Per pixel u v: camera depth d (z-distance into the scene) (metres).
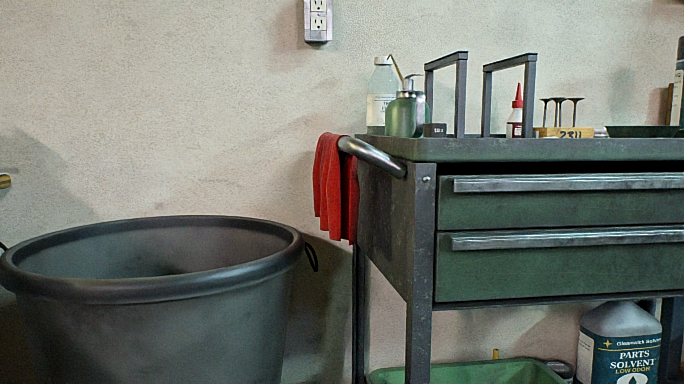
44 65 1.030
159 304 0.654
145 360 0.669
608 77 1.235
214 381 0.719
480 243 0.668
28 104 1.035
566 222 0.711
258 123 1.115
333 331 1.209
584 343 1.206
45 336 0.683
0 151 1.038
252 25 1.085
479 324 1.269
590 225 0.718
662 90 1.263
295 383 1.211
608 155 0.710
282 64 1.106
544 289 0.720
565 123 1.233
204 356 0.700
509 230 0.700
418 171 0.668
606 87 1.238
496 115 1.201
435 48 1.156
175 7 1.055
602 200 0.715
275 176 1.136
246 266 0.701
